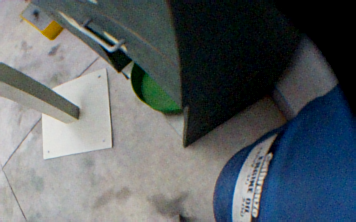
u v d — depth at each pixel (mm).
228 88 302
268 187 217
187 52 163
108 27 282
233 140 604
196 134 603
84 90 955
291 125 159
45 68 1089
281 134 205
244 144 577
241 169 403
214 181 695
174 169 793
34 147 1276
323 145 75
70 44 937
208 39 137
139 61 331
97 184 1047
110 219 1040
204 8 85
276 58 177
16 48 1213
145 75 666
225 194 527
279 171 188
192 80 232
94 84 912
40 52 1083
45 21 863
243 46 149
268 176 227
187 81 235
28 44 1131
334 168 59
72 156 1108
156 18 126
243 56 178
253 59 188
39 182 1305
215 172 685
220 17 94
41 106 801
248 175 337
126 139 898
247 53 168
